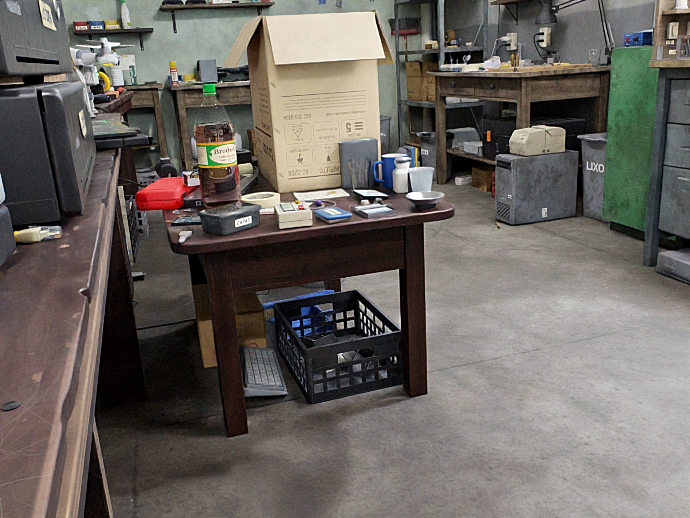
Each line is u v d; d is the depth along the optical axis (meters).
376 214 1.589
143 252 3.461
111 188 0.686
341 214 1.569
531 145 3.450
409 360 1.798
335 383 1.929
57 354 0.262
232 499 1.450
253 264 1.596
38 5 0.584
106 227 0.515
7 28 0.434
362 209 1.625
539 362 1.995
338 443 1.637
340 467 1.540
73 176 0.461
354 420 1.736
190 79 5.221
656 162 2.650
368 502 1.414
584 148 3.546
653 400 1.748
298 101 1.895
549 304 2.438
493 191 4.237
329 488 1.468
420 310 1.766
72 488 0.194
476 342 2.157
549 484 1.438
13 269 0.381
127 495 1.486
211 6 5.130
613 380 1.863
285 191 1.956
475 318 2.351
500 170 3.553
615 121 3.156
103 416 1.834
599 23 3.822
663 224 2.689
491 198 4.233
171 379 2.027
